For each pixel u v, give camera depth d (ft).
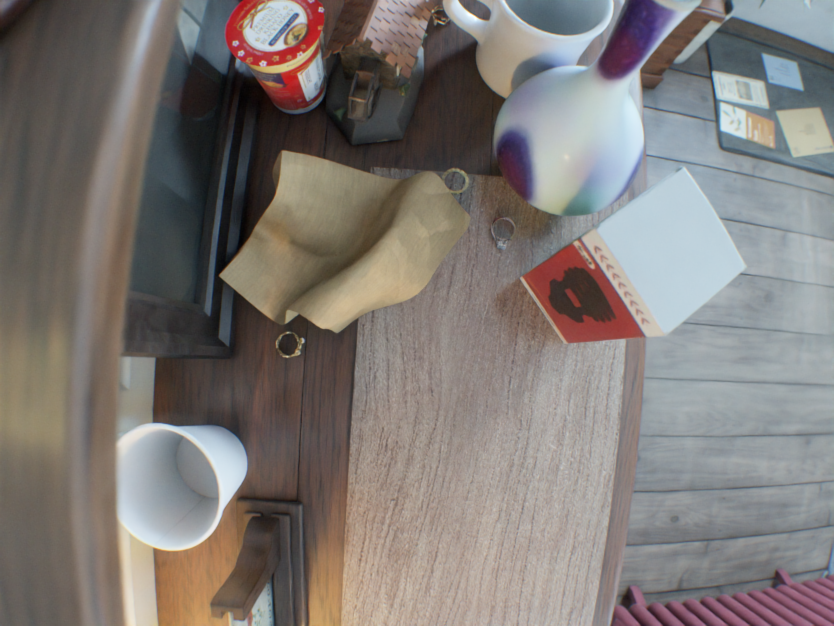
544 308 1.461
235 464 1.326
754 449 4.781
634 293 0.900
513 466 1.480
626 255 0.886
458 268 1.504
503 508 1.474
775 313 4.850
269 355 1.500
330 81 1.479
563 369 1.493
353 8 1.279
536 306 1.501
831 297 4.866
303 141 1.530
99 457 0.315
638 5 0.757
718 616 3.836
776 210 4.901
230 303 1.458
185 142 1.256
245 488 1.482
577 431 1.486
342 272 1.321
